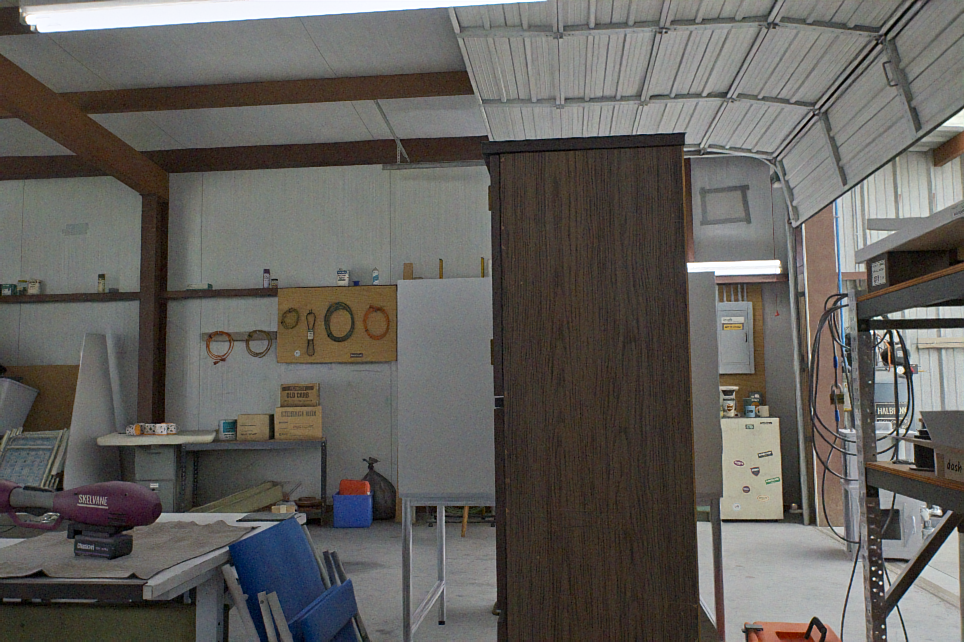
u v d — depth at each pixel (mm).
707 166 7838
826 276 6873
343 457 7972
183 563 1871
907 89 4515
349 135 7846
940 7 4018
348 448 7973
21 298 8237
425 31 5938
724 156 7830
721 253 7756
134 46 6128
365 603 4476
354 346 7825
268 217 8257
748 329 7512
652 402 1527
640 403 1529
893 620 4009
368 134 7841
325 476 7197
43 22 3404
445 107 7204
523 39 4952
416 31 5936
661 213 1555
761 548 5852
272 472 8030
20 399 7678
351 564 5502
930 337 7517
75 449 7428
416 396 3282
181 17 3405
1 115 6935
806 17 4577
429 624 4053
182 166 8173
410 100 7082
